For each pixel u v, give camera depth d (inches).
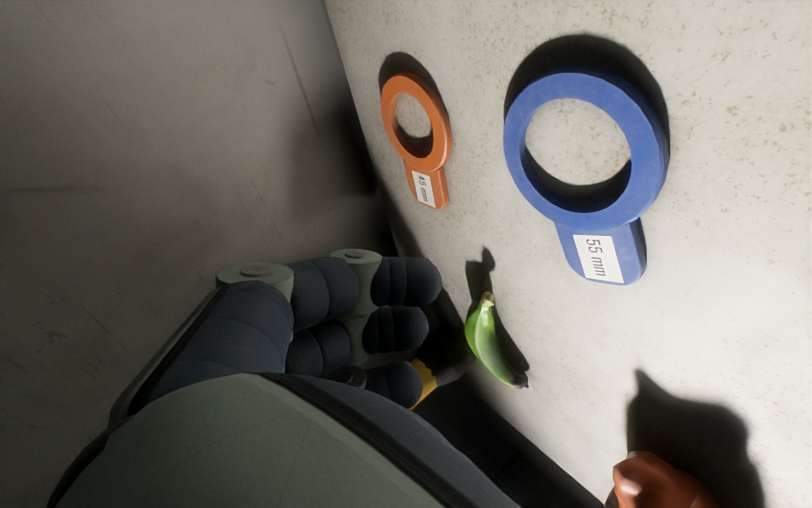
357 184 14.23
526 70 6.69
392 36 8.98
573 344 9.67
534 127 7.19
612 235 6.80
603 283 7.56
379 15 8.95
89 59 8.64
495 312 11.91
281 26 10.75
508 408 14.96
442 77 8.40
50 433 10.95
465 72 7.81
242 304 2.03
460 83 8.08
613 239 6.83
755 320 5.85
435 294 3.32
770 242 5.16
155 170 10.15
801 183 4.60
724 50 4.52
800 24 3.97
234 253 12.30
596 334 8.80
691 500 7.95
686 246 6.08
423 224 12.62
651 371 8.06
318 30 11.39
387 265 3.22
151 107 9.62
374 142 12.32
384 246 16.19
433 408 23.65
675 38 4.82
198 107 10.23
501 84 7.27
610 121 6.00
